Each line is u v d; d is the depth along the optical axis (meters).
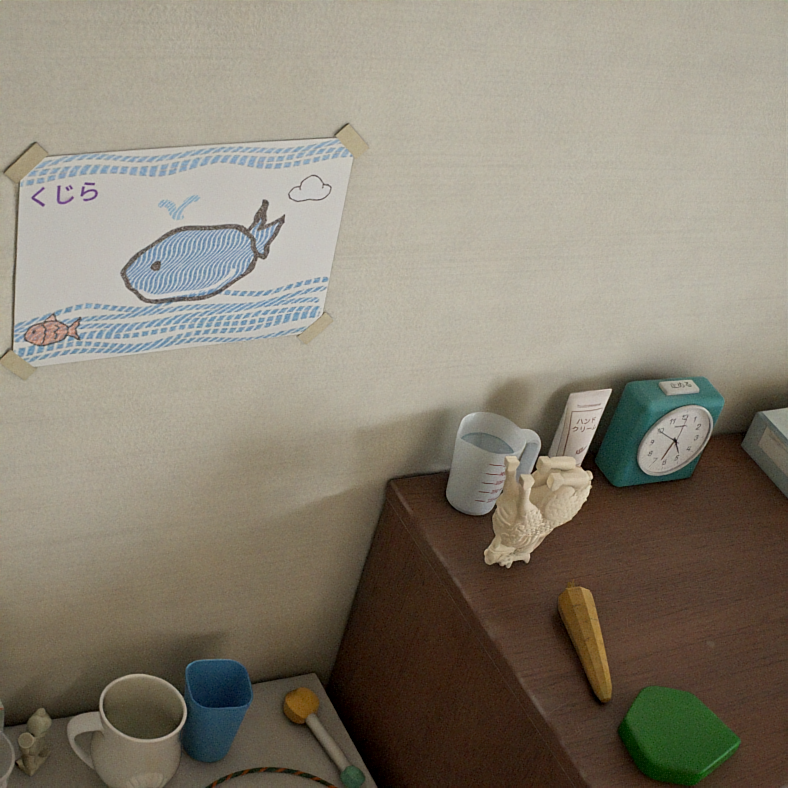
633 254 1.290
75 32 0.902
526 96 1.111
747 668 1.227
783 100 1.247
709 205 1.294
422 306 1.212
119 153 0.977
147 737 1.326
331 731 1.419
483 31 1.051
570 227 1.230
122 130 0.968
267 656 1.437
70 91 0.929
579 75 1.121
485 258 1.208
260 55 0.979
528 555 1.266
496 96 1.098
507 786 1.191
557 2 1.063
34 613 1.242
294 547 1.343
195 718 1.295
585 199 1.216
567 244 1.242
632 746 1.101
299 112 1.026
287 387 1.202
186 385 1.149
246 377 1.173
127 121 0.965
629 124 1.181
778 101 1.245
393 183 1.110
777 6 1.167
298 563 1.361
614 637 1.222
